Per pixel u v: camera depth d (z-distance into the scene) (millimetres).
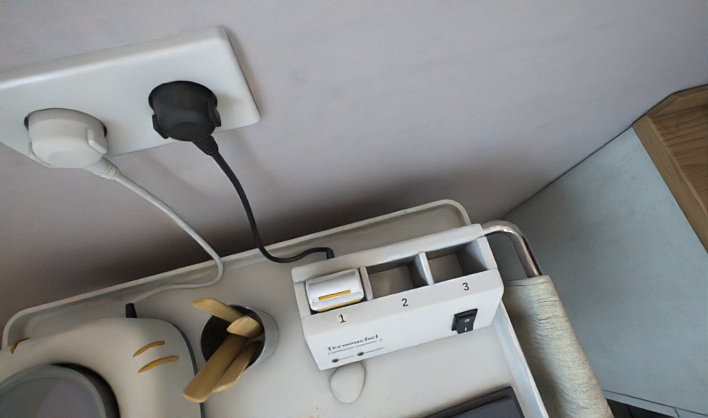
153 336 331
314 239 435
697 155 469
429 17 221
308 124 295
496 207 824
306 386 398
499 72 300
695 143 474
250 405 392
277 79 236
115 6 163
